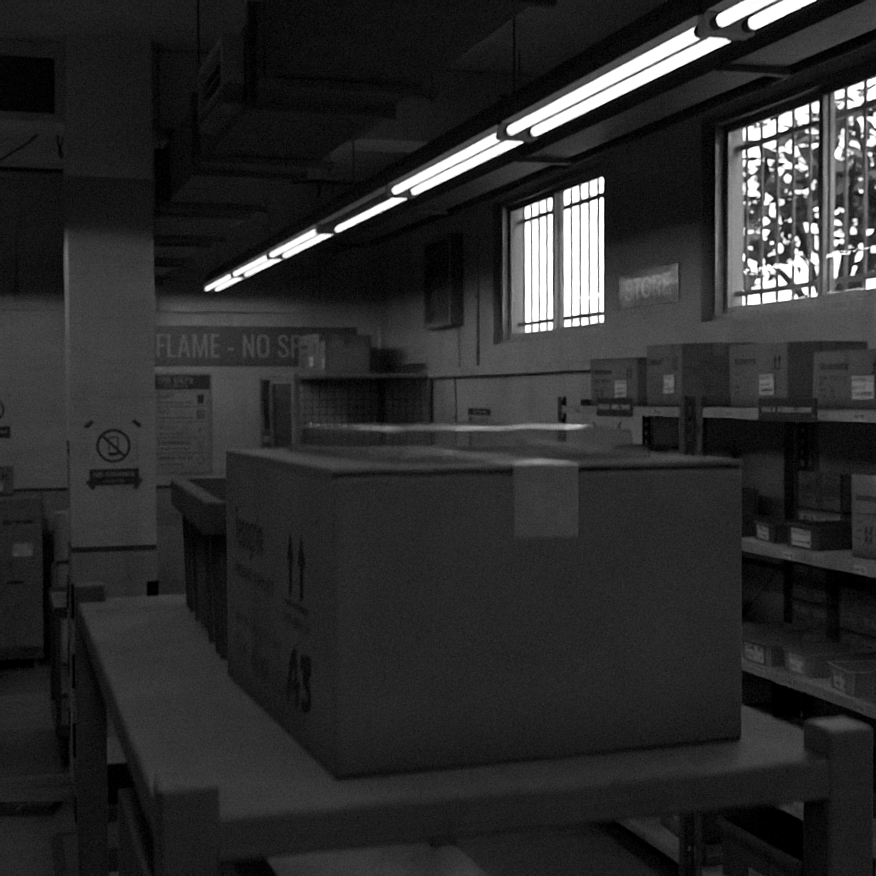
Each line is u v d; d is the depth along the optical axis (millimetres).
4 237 9911
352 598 898
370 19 3183
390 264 10545
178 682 1211
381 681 906
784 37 4231
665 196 6204
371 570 902
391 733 910
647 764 935
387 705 908
